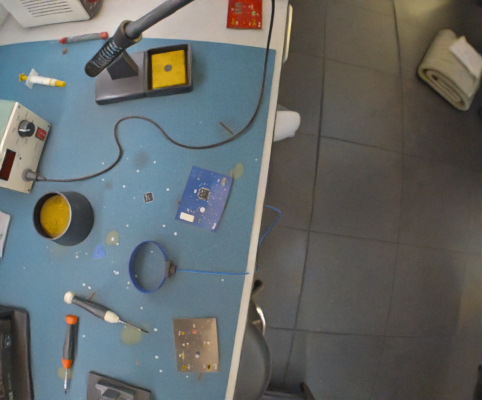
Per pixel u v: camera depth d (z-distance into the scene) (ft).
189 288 1.311
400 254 4.229
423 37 4.746
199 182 1.356
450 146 4.452
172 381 1.254
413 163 4.412
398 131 4.482
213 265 1.324
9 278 1.314
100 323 1.289
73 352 1.251
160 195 1.365
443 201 4.330
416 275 4.184
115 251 1.333
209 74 1.443
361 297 4.154
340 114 4.516
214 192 1.350
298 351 4.062
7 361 1.118
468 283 4.148
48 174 1.383
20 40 1.511
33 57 1.481
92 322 1.289
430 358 3.999
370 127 4.489
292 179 4.384
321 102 4.543
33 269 1.321
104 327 1.287
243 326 1.294
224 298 1.305
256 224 1.352
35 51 1.486
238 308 1.299
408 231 4.273
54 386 1.241
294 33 4.719
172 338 1.281
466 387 3.893
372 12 4.805
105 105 1.427
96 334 1.282
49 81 1.409
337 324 4.107
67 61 1.469
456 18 4.848
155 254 1.331
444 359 3.987
